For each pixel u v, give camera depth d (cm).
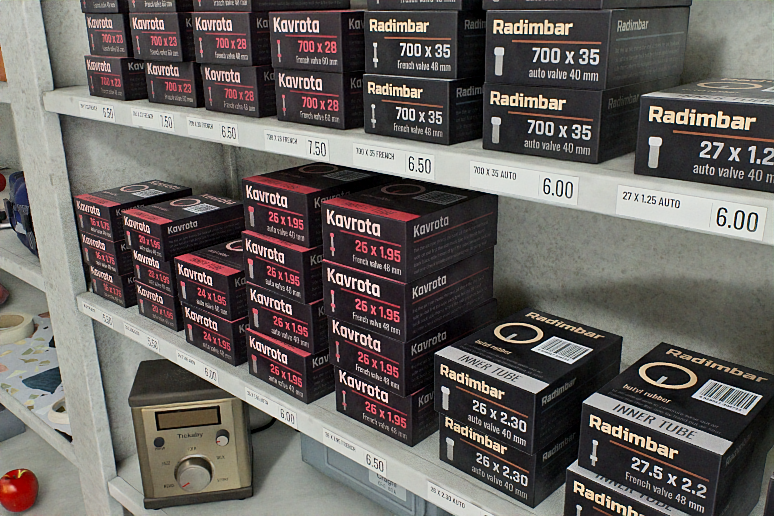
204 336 75.7
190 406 90.7
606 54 39.8
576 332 56.9
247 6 58.8
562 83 41.9
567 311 75.5
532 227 75.8
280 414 67.2
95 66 76.7
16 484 150.1
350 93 54.7
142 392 90.4
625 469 46.1
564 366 51.7
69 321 94.8
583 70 40.9
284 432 112.1
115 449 104.9
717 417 45.1
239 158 107.2
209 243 81.4
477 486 54.6
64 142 90.5
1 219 121.4
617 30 39.9
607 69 40.0
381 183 66.9
